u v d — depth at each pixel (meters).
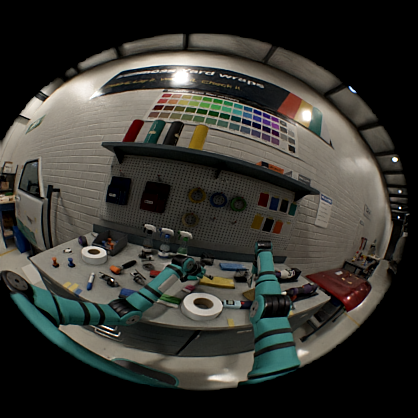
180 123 0.782
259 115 0.938
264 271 0.342
